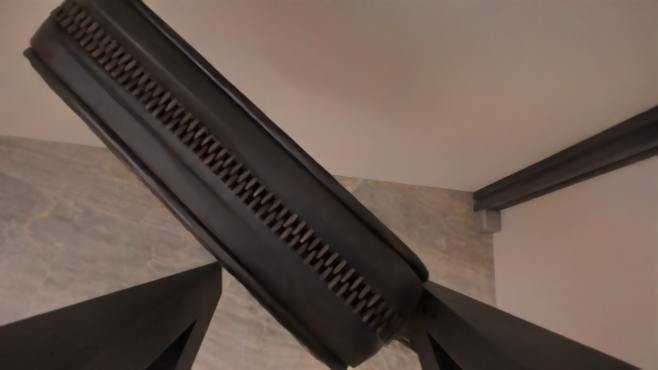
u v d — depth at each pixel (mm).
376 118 270
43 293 318
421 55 201
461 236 400
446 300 92
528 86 221
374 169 367
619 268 264
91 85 94
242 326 340
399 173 373
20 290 315
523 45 188
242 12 179
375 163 352
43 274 321
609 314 267
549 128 267
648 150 245
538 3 162
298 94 245
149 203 351
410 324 110
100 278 328
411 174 374
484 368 72
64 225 333
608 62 196
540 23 173
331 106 257
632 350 248
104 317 69
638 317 247
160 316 76
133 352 67
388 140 303
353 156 339
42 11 185
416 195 401
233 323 339
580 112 244
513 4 164
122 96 94
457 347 83
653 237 244
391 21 178
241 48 204
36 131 328
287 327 85
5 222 325
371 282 85
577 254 299
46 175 340
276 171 90
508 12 168
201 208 89
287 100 253
